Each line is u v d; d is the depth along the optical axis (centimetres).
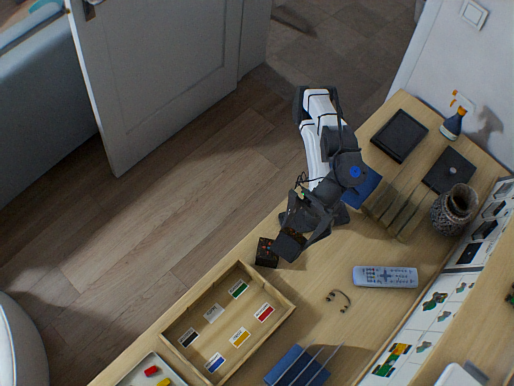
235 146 229.9
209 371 106.1
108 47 155.2
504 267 75.6
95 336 180.1
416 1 279.9
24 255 194.4
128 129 199.4
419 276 121.8
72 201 209.2
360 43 276.5
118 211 208.3
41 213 205.1
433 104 158.5
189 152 226.4
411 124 146.0
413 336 106.4
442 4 126.8
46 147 187.4
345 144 98.9
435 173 137.0
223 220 209.7
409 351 102.5
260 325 112.4
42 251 196.1
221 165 223.9
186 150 226.8
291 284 118.6
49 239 199.1
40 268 192.1
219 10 190.4
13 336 113.0
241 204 214.3
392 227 125.1
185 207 211.6
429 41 141.1
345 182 93.0
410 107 151.9
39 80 159.5
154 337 109.6
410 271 119.8
